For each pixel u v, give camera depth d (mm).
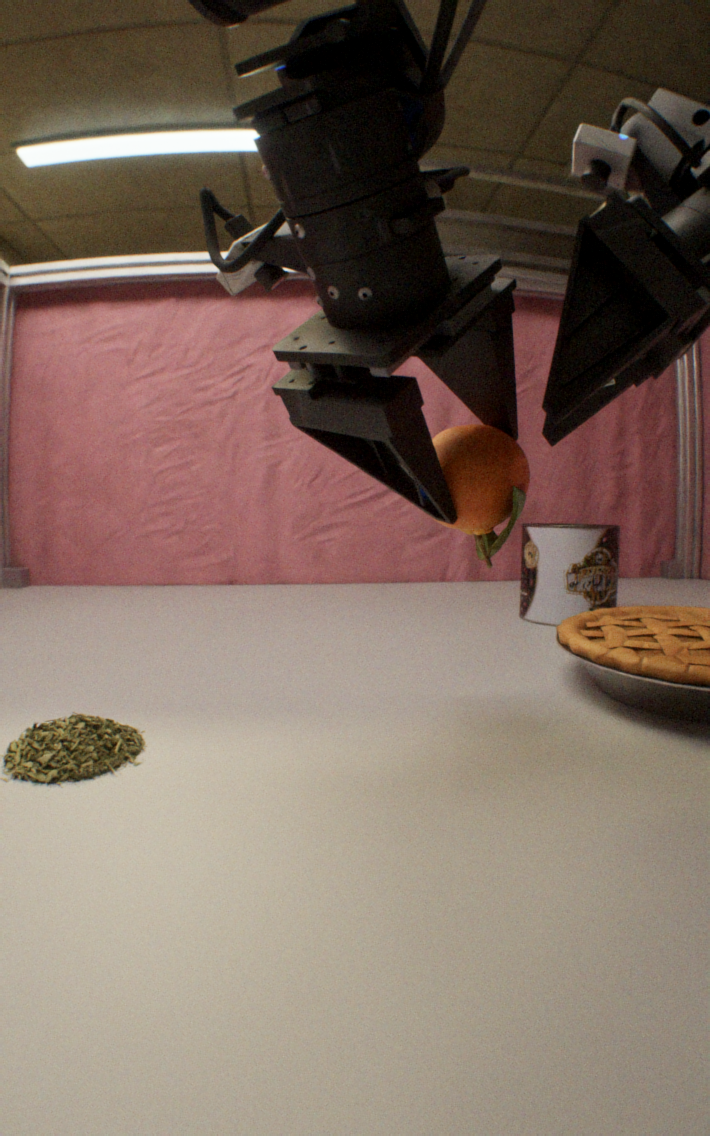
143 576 937
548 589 609
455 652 499
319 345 227
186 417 924
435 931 150
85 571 921
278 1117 85
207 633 569
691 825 197
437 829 210
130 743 279
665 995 114
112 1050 97
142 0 1114
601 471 1037
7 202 2084
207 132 1784
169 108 1645
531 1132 80
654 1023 105
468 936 147
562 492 1026
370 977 131
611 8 1148
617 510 1046
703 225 229
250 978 128
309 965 135
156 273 849
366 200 183
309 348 228
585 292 238
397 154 177
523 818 216
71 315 875
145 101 1584
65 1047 95
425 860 189
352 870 183
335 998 122
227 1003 118
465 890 170
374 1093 93
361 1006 120
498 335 269
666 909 149
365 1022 114
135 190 2189
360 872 181
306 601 785
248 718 332
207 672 428
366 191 180
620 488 1044
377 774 261
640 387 1030
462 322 231
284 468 958
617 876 170
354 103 158
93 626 585
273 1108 88
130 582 935
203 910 156
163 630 577
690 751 267
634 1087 88
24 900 147
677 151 247
